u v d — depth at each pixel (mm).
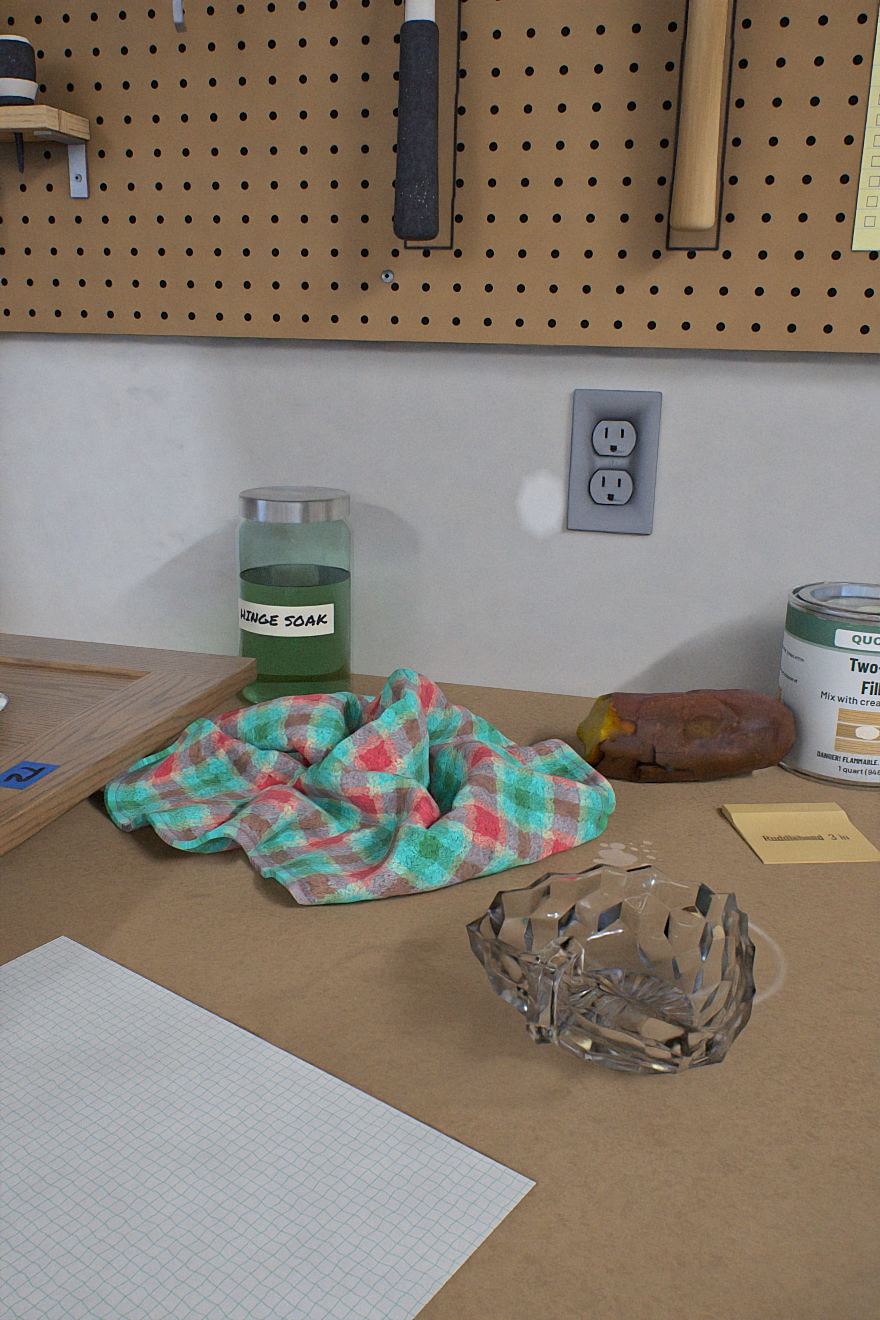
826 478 869
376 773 662
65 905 599
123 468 1021
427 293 886
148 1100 447
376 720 681
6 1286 360
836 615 754
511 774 663
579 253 849
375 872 602
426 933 579
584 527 922
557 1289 365
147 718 717
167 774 746
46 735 684
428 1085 463
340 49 856
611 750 764
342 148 875
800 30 775
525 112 834
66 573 1065
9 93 877
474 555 958
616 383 891
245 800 722
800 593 802
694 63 760
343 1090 456
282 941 569
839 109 781
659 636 934
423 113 803
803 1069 478
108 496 1033
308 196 891
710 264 828
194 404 988
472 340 887
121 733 690
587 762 778
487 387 918
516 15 818
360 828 677
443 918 594
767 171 802
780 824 712
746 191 809
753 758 761
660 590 924
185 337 974
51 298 970
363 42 850
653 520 911
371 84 857
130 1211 391
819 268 810
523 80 828
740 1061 482
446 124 850
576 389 896
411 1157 420
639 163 823
